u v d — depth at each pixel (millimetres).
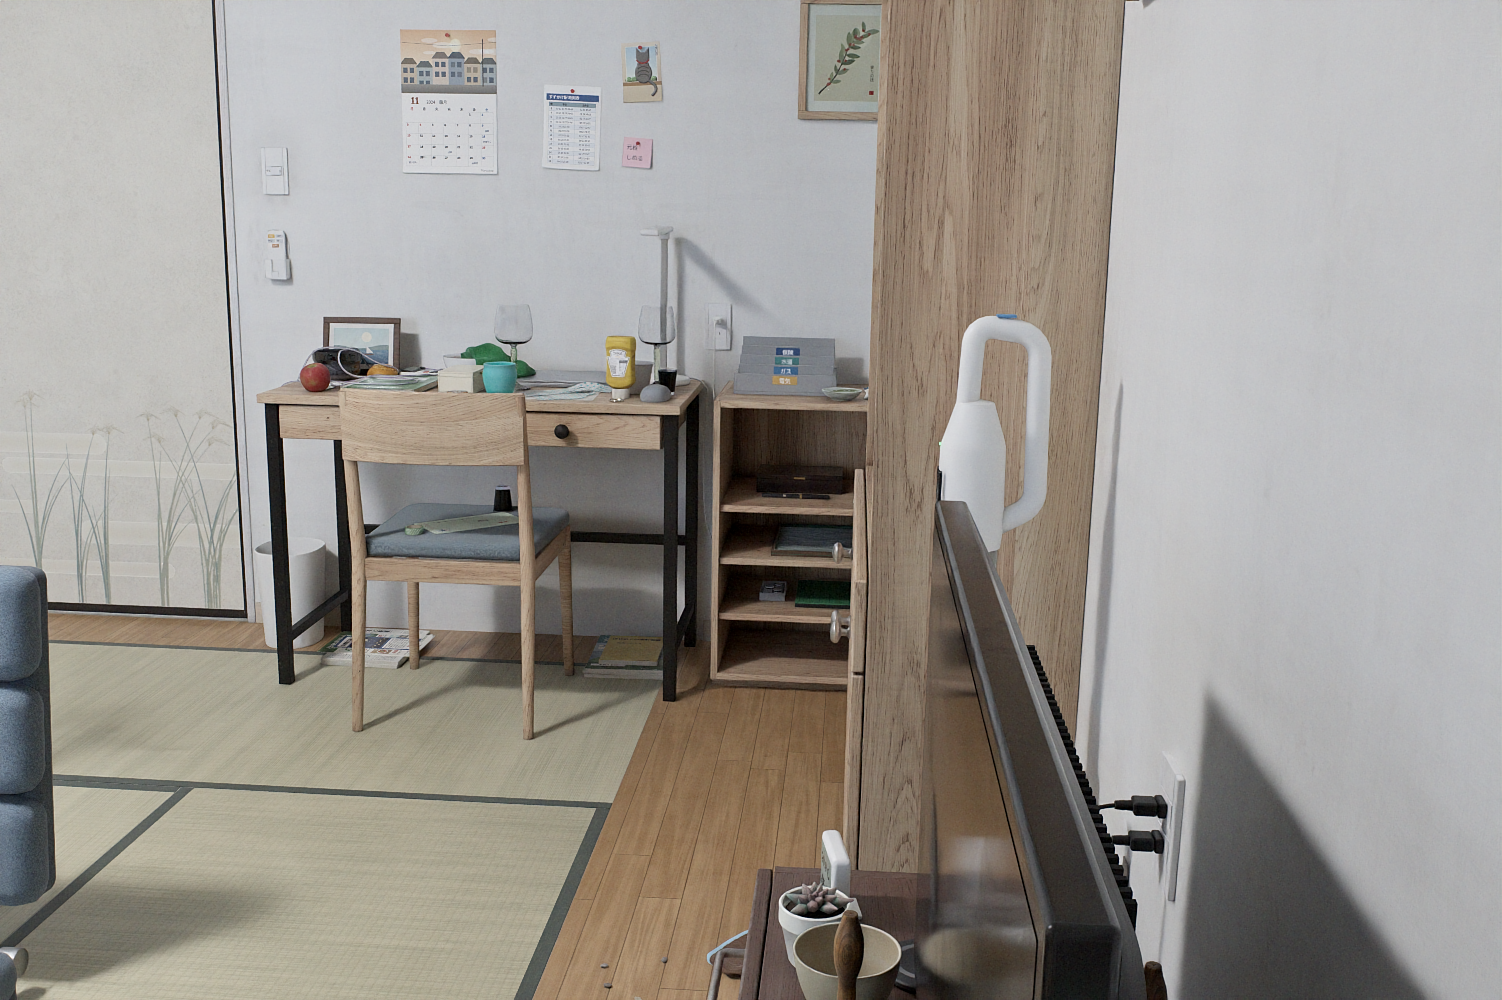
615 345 3281
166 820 2679
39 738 2057
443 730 3167
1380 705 809
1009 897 592
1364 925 820
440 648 3743
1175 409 1351
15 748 2028
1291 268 1003
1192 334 1292
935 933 1013
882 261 1751
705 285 3663
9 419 3894
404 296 3722
